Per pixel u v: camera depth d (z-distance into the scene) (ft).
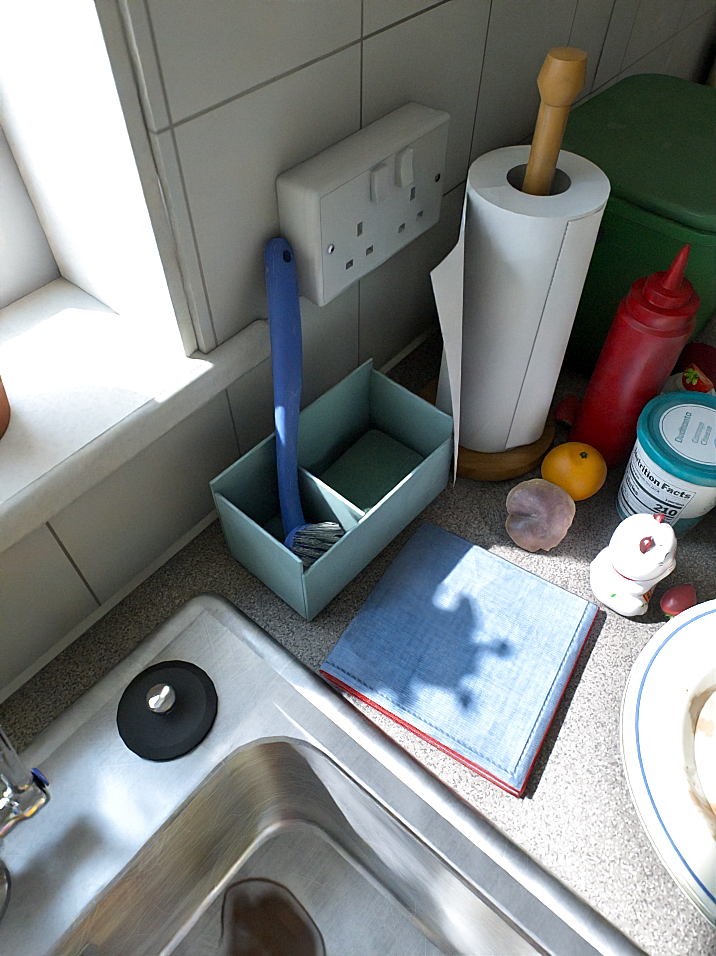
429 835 1.351
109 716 1.494
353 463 1.793
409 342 2.250
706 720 1.457
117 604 1.672
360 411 1.863
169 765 1.430
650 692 1.437
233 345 1.496
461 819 1.366
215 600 1.666
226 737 1.467
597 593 1.646
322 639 1.618
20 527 1.251
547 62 1.242
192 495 1.714
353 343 1.958
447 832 1.355
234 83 1.166
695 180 1.684
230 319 1.478
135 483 1.513
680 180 1.684
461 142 1.852
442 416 1.687
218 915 1.737
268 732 1.475
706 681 1.484
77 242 1.461
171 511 1.678
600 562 1.646
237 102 1.192
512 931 1.274
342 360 1.959
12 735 1.474
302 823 1.866
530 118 2.100
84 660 1.582
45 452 1.296
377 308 1.963
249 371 1.567
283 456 1.576
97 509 1.458
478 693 1.507
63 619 1.563
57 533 1.399
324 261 1.447
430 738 1.447
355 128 1.476
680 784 1.333
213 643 1.602
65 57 1.063
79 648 1.600
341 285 1.547
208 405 1.575
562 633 1.600
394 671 1.536
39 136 1.279
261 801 1.709
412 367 2.212
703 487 1.561
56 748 1.450
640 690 1.435
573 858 1.335
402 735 1.480
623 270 1.839
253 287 1.483
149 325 1.482
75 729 1.475
